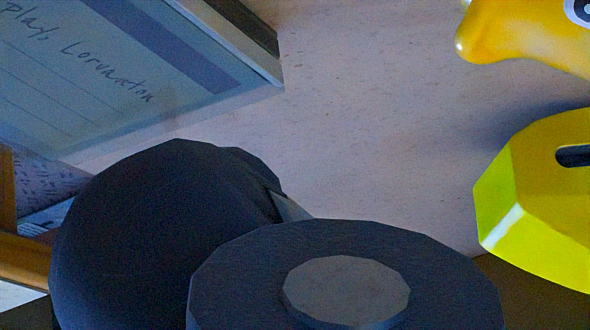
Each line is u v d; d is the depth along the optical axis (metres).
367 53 0.383
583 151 0.424
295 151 0.432
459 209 0.492
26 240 0.508
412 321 0.088
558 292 0.513
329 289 0.090
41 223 2.283
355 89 0.401
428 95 0.410
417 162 0.451
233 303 0.089
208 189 0.102
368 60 0.386
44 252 0.514
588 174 0.415
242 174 0.106
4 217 0.516
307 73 0.388
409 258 0.094
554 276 0.428
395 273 0.092
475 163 0.458
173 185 0.102
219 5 0.338
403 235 0.097
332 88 0.398
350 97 0.405
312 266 0.092
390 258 0.094
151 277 0.097
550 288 0.515
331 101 0.405
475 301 0.090
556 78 0.411
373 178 0.458
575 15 0.227
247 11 0.352
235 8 0.346
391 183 0.464
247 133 0.417
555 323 0.510
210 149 0.109
